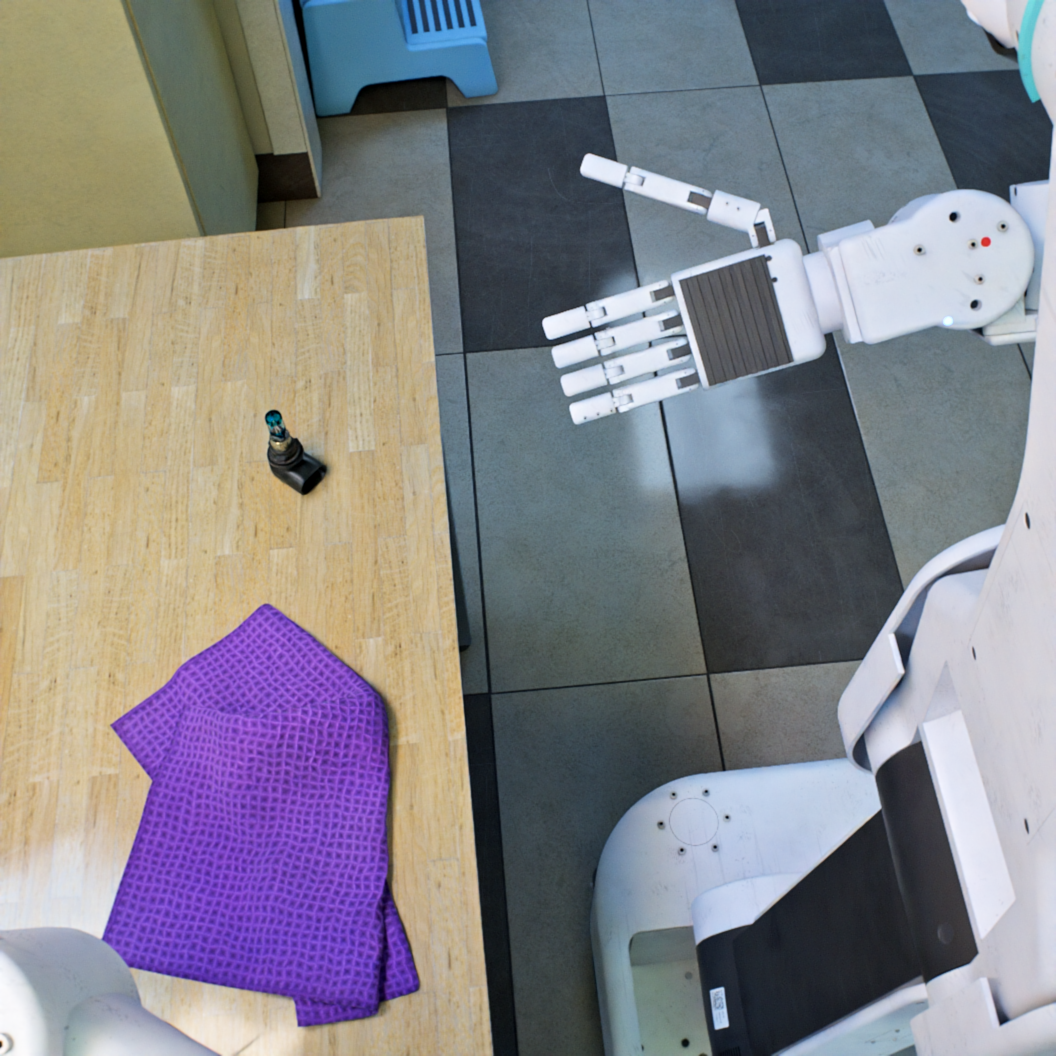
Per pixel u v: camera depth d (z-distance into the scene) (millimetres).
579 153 2257
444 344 2026
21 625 880
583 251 2128
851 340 751
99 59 1396
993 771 497
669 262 2110
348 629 873
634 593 1776
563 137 2281
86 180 1547
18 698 850
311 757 792
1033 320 743
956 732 603
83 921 768
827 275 763
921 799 637
